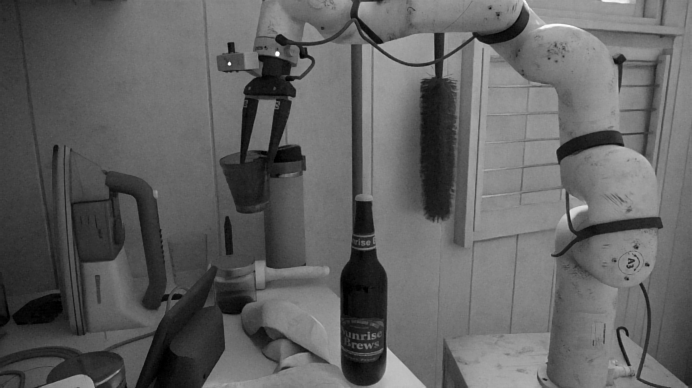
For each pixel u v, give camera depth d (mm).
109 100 879
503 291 1376
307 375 524
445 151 1086
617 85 693
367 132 1102
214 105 955
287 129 1025
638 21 1383
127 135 903
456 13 708
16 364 654
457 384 903
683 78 1507
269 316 681
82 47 845
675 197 1612
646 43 1414
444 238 1252
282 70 785
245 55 719
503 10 692
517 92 1252
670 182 1585
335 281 1147
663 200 1589
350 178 1108
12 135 829
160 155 934
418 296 1257
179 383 576
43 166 858
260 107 993
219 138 972
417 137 1158
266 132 1008
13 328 753
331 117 1060
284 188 908
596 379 785
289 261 941
